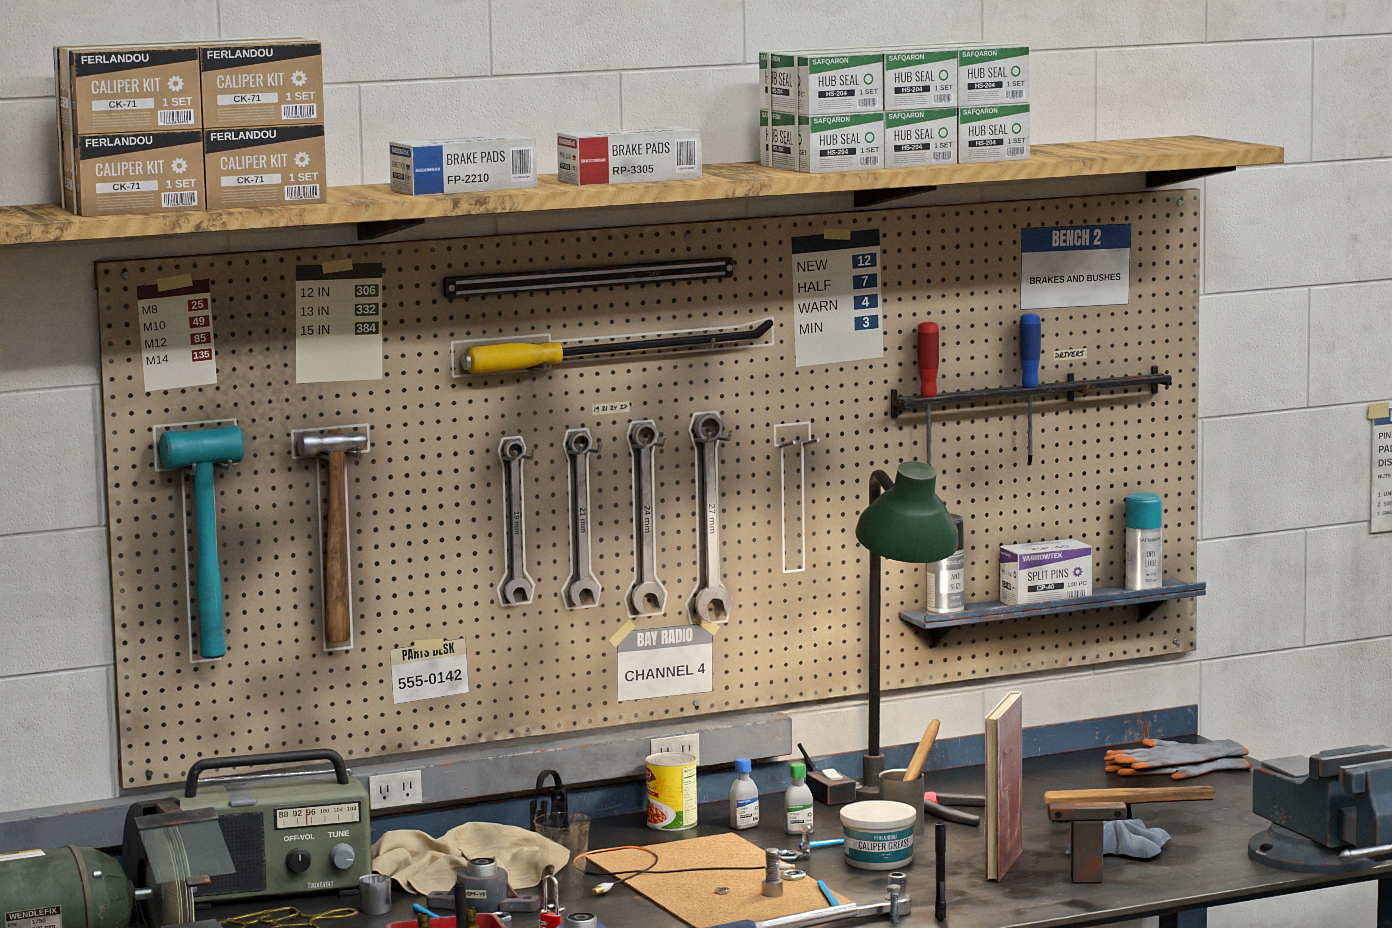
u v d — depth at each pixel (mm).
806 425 5284
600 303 5112
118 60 4567
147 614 4901
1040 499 5476
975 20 5316
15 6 4709
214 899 4821
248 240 4896
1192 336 5544
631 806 5257
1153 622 5600
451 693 5112
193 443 4833
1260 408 5643
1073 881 4869
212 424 4896
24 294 4777
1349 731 5819
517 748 5168
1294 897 5826
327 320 4941
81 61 4550
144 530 4880
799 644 5339
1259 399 5639
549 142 5060
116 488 4853
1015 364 5418
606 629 5200
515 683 5152
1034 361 5377
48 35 4734
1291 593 5726
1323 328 5669
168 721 4939
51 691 4882
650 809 5177
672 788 5153
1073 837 4858
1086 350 5466
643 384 5161
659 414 5180
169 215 4584
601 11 5061
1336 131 5619
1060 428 5470
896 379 5335
